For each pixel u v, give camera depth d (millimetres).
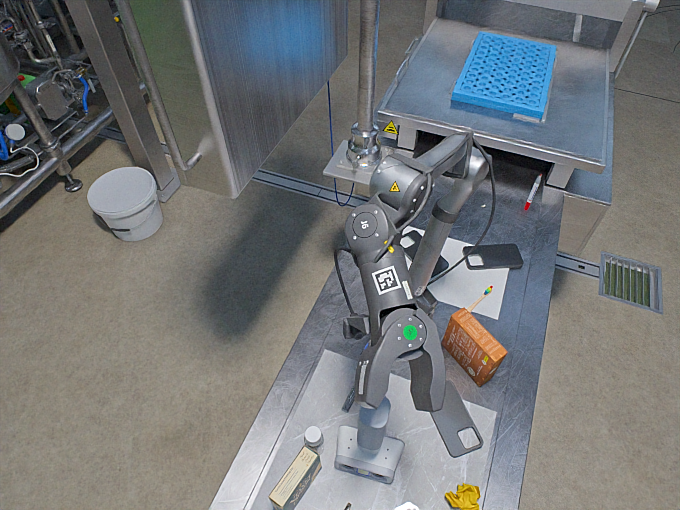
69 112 2625
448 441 910
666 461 1682
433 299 972
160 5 613
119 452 1720
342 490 864
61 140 2932
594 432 1756
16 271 2264
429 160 650
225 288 2196
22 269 2272
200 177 872
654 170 2720
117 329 2056
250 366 1944
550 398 1845
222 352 1985
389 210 612
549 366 1933
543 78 1518
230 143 805
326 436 928
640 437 1740
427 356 570
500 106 1440
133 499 1617
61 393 1866
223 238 2394
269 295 2170
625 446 1720
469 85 1489
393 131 1492
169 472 1676
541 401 1838
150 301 2151
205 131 769
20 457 1703
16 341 2017
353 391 966
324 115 3072
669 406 1815
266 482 873
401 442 868
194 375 1918
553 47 1654
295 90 987
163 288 2197
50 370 1930
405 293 588
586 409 1814
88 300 2155
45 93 2408
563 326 2054
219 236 2403
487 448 910
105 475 1667
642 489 1623
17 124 2190
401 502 850
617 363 1938
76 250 2349
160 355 1976
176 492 1633
